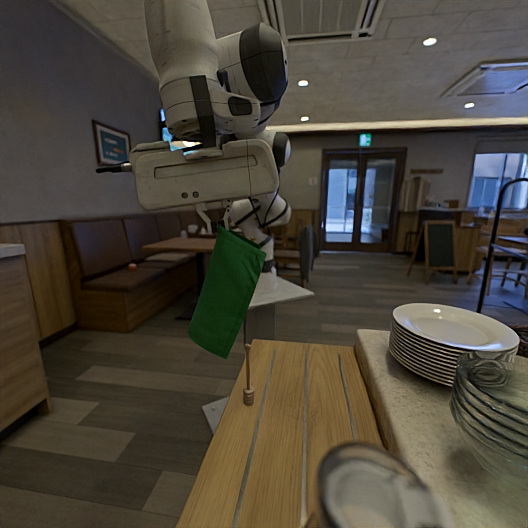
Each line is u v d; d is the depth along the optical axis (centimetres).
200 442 124.3
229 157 37.4
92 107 239.8
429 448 32.3
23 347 125.4
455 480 28.6
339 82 341.9
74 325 230.1
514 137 498.4
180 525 28.7
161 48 32.5
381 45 261.2
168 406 146.0
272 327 121.5
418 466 30.1
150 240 309.4
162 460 115.5
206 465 35.3
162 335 223.6
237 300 40.6
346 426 41.5
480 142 511.2
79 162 228.7
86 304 226.2
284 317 259.9
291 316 262.3
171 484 105.8
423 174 538.5
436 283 373.6
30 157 188.6
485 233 331.6
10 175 176.5
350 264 486.1
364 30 233.3
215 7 211.4
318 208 583.8
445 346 40.3
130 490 103.5
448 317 51.5
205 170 37.4
